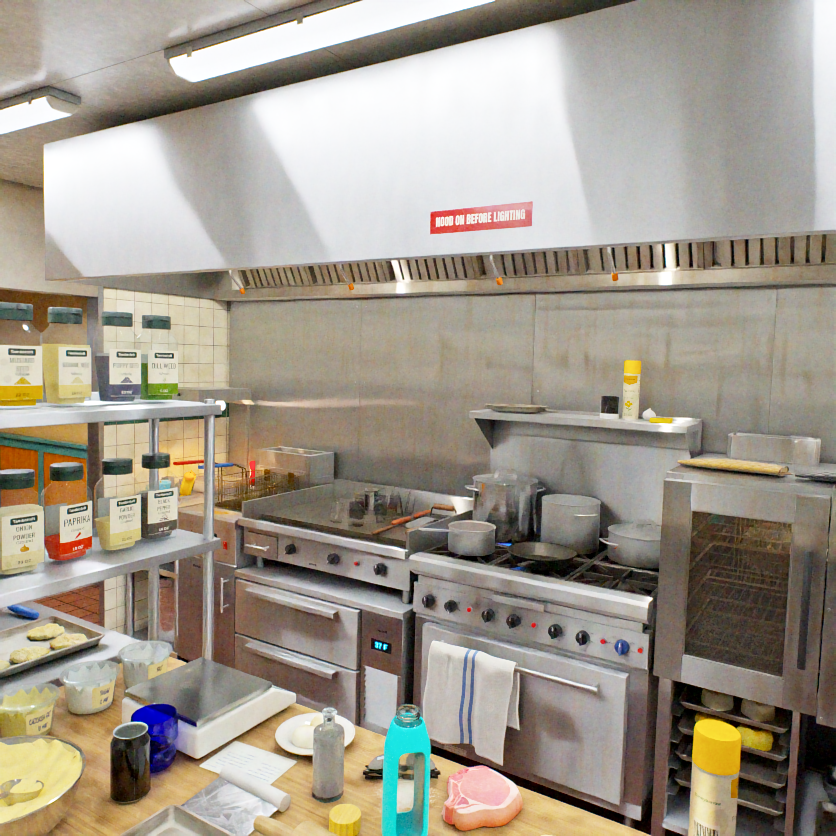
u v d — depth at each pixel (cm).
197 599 345.9
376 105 229.1
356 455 384.1
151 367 159.9
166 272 287.4
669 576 226.3
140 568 150.4
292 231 250.5
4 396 131.8
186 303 403.1
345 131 236.2
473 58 210.0
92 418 138.9
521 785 283.3
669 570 226.2
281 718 152.8
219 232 270.0
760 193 171.2
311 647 304.2
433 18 213.9
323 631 300.1
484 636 267.2
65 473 144.4
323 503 367.0
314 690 304.4
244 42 222.3
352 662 292.5
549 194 199.5
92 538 165.7
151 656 172.2
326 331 391.2
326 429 394.4
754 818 239.0
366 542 289.9
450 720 263.6
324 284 375.0
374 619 288.0
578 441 309.4
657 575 262.3
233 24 221.5
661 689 234.8
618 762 238.1
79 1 209.9
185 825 116.2
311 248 246.3
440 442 355.5
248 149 260.0
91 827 116.2
